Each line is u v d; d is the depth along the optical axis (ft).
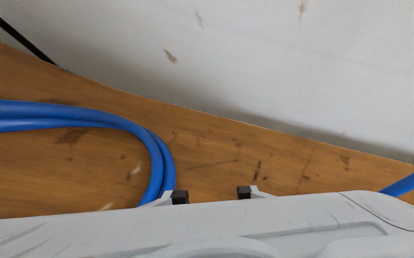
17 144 0.828
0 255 0.256
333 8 0.764
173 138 0.910
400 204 0.355
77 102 0.928
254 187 0.533
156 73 1.155
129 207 0.771
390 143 1.225
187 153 0.887
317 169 0.924
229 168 0.880
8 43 1.314
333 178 0.914
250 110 1.233
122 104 0.953
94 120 0.843
